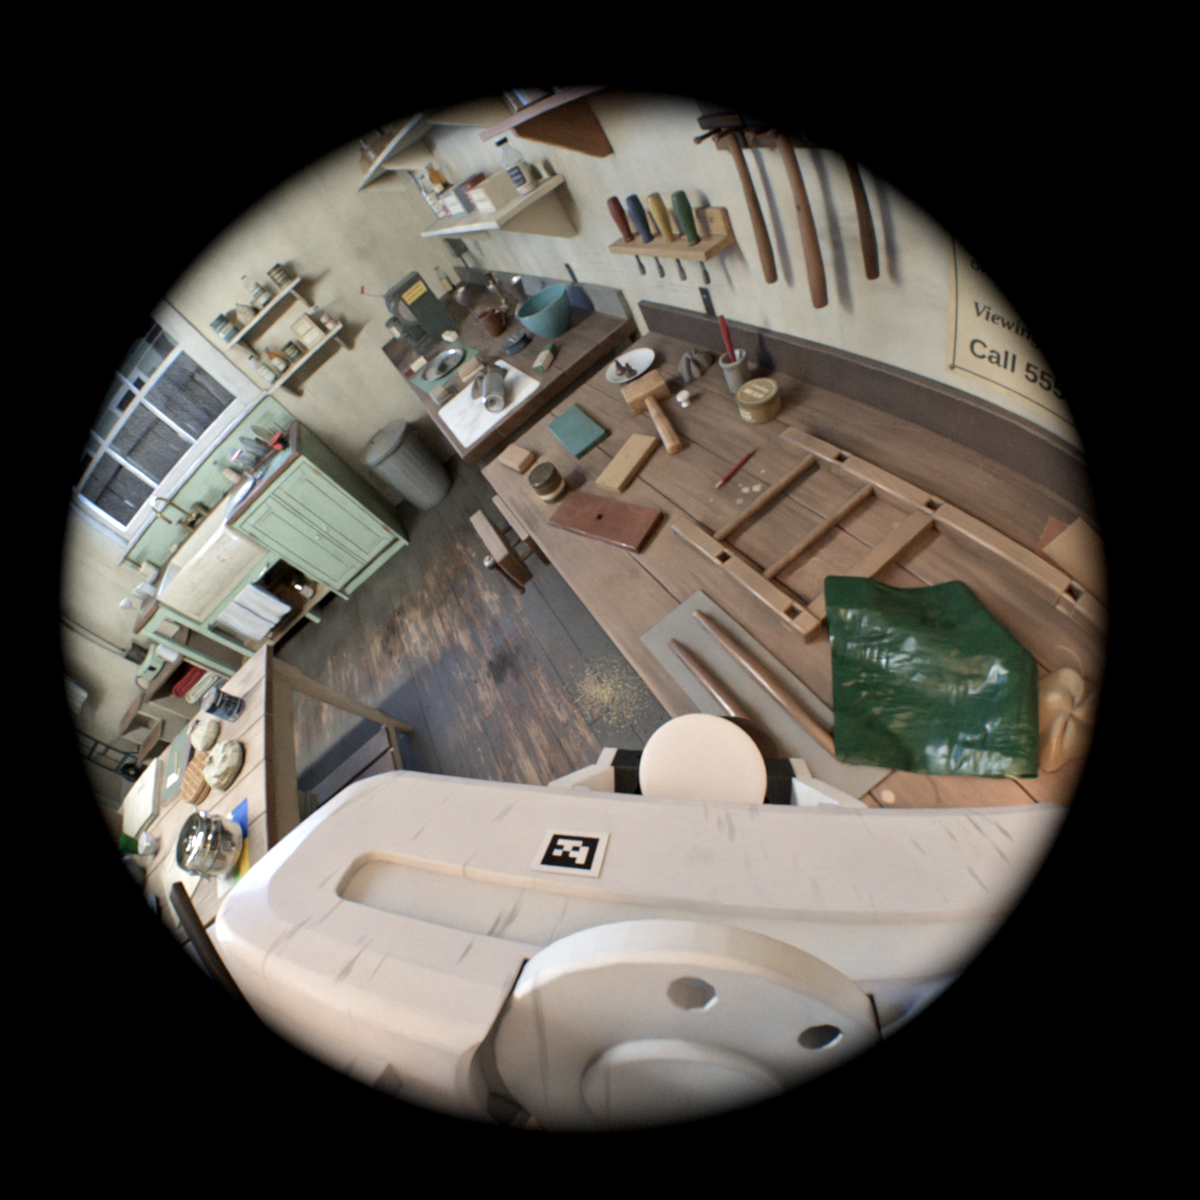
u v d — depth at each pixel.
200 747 1.421
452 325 2.088
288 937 0.070
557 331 1.457
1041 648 0.483
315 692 1.754
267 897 0.079
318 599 3.051
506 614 2.264
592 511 0.961
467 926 0.078
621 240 0.986
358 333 2.662
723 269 0.863
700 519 0.837
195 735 1.421
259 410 2.635
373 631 2.746
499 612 2.296
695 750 0.146
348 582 3.042
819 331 0.779
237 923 0.072
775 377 0.935
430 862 0.094
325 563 2.867
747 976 0.051
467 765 1.910
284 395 2.670
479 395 1.518
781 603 0.648
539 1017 0.060
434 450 3.338
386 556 3.083
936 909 0.069
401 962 0.066
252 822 1.148
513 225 1.127
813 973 0.052
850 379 0.774
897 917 0.071
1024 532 0.554
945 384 0.625
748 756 0.142
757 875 0.085
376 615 2.818
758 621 0.686
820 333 0.781
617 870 0.089
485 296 2.190
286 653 3.158
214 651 3.136
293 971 0.064
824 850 0.090
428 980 0.063
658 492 0.925
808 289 0.726
